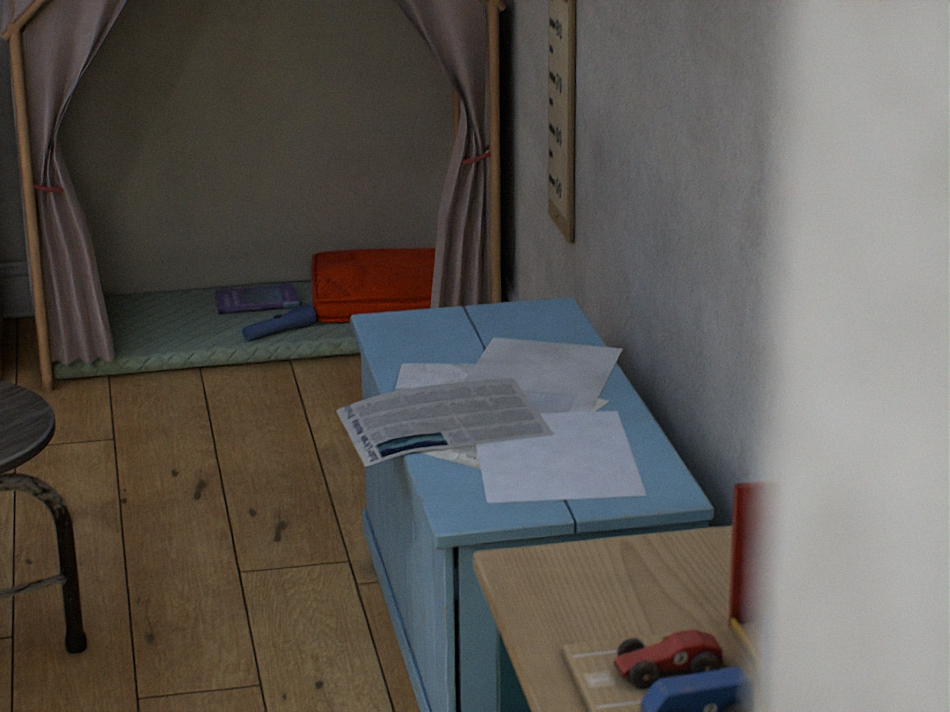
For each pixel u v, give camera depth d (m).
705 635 2.265
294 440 4.080
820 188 0.316
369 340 3.360
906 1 0.277
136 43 4.512
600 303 3.702
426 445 2.989
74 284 4.248
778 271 0.339
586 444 2.989
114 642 3.378
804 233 0.325
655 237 3.301
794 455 0.339
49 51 4.067
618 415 3.080
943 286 0.273
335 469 3.958
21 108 4.079
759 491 2.284
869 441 0.305
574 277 3.886
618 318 3.582
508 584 2.473
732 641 2.322
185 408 4.226
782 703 0.356
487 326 3.409
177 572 3.592
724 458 3.030
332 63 4.608
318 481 3.912
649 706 2.140
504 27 4.327
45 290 4.266
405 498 3.090
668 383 3.298
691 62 3.025
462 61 4.230
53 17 4.047
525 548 2.555
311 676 3.276
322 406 4.227
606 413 3.086
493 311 3.469
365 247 4.788
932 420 0.280
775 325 0.343
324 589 3.532
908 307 0.285
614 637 2.357
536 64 4.054
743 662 2.281
